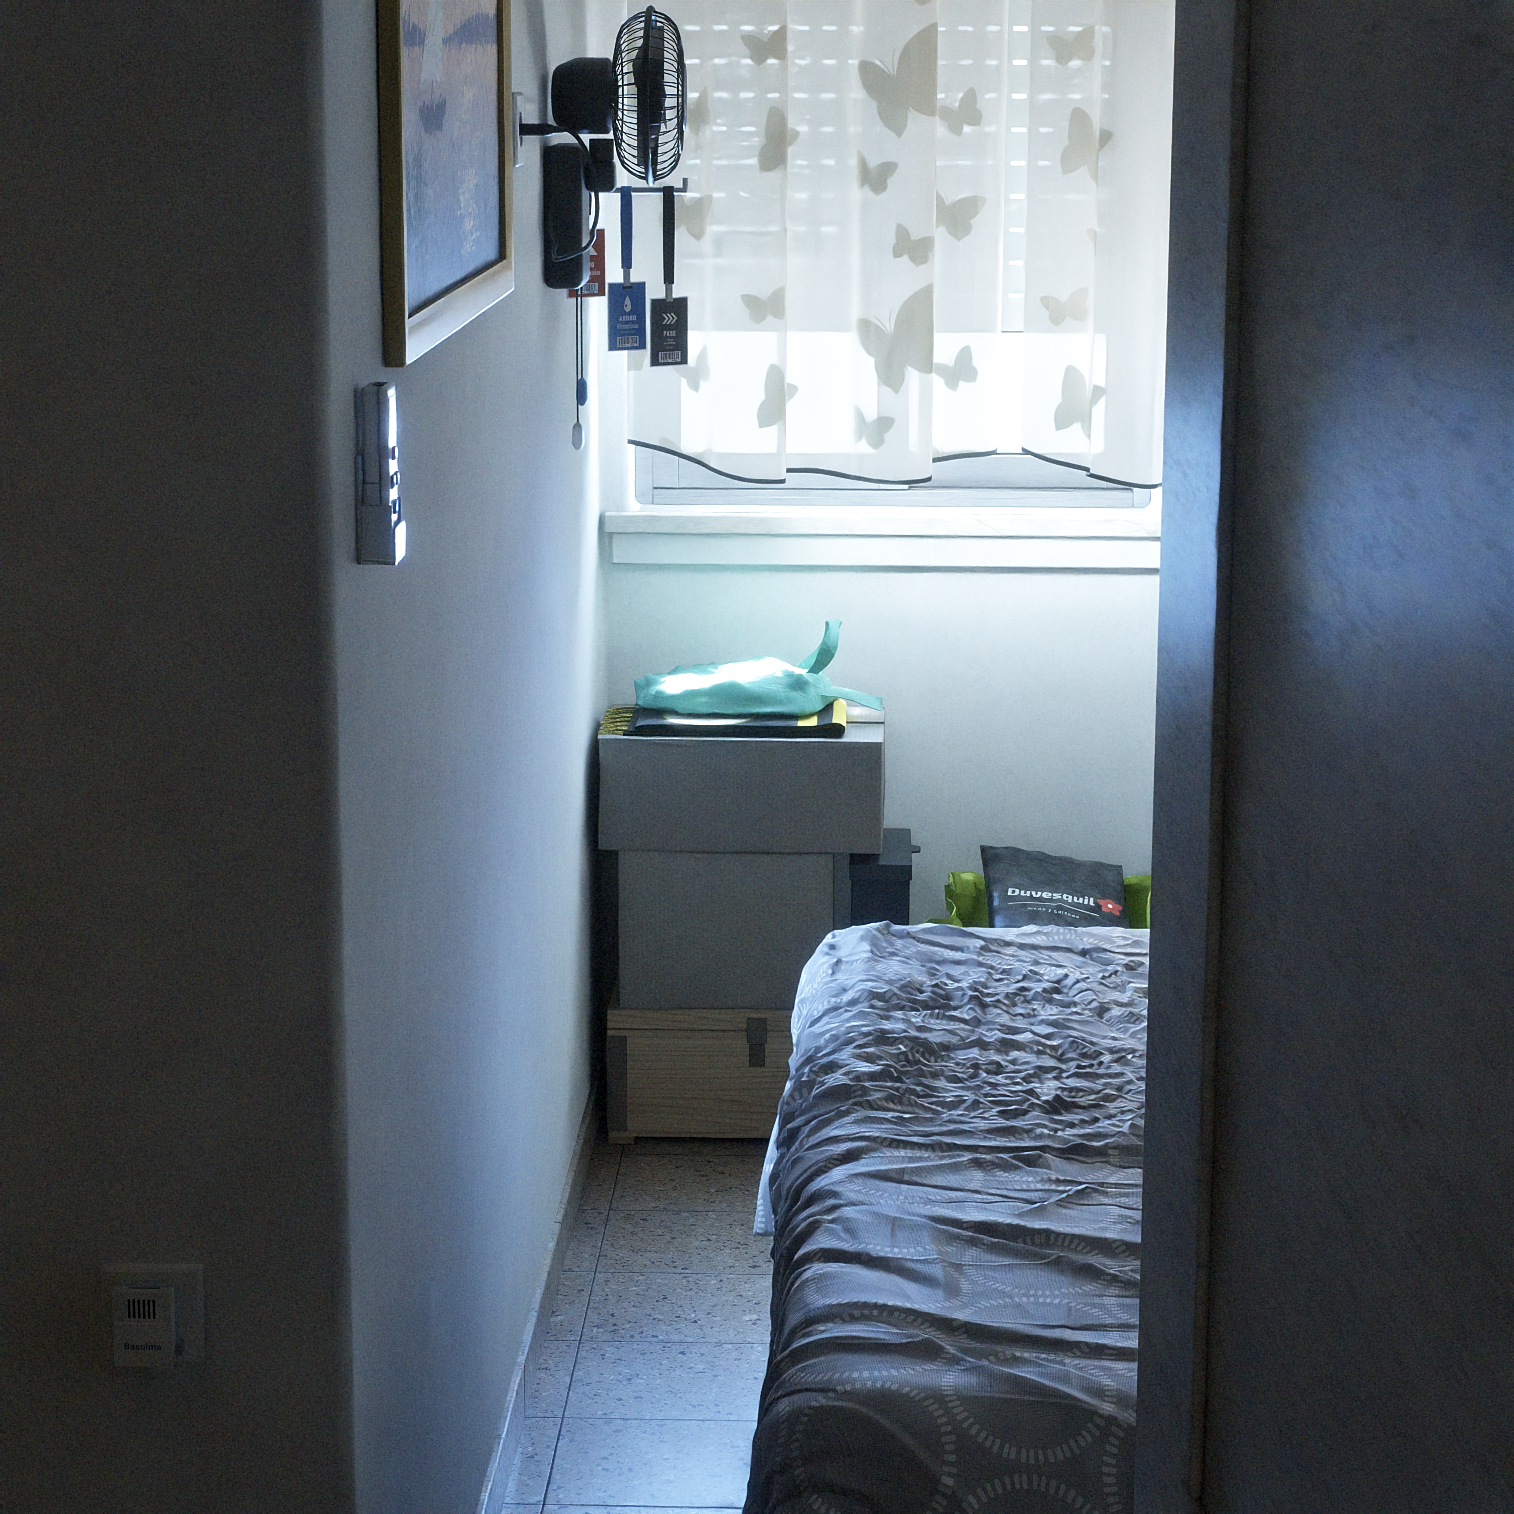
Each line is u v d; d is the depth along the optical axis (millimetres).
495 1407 3911
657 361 4570
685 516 5243
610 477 5261
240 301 2625
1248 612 1054
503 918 3944
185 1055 2752
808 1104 3443
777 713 5111
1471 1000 776
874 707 5137
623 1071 5155
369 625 2862
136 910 2728
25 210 2617
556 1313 4495
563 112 4325
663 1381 4269
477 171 3535
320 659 2681
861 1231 3053
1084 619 5281
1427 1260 820
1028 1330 2822
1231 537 1078
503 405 3889
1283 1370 1002
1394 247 850
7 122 2603
